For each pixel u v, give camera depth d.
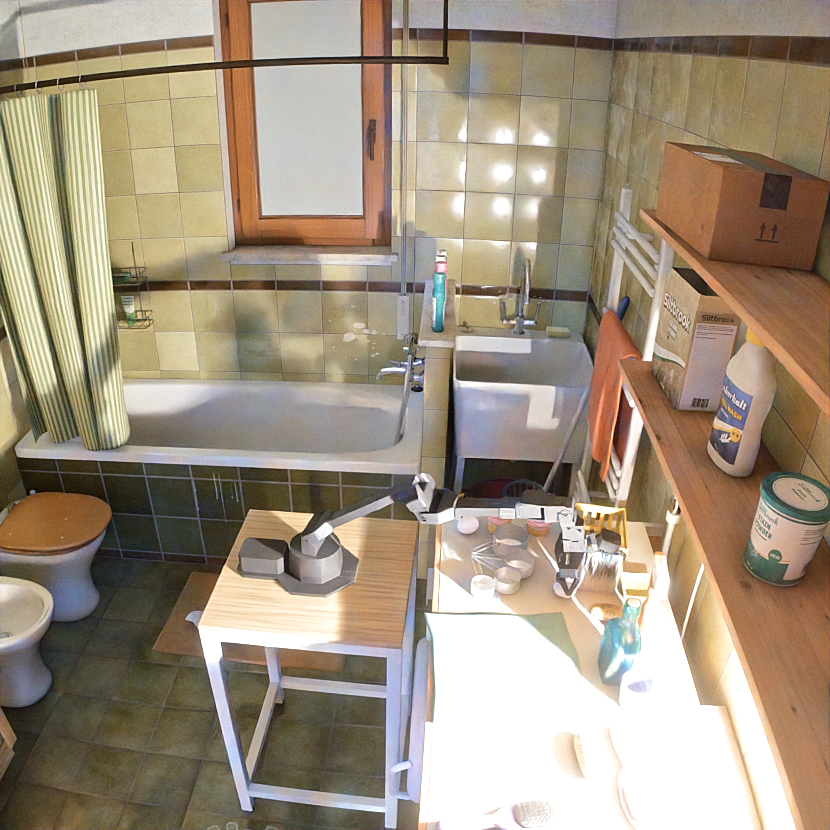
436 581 1.674
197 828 2.074
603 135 2.600
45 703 2.463
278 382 3.347
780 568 0.905
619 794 1.188
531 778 1.226
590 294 2.939
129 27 2.510
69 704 2.465
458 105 2.600
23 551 2.529
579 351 3.003
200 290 3.146
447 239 2.916
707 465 1.185
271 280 3.092
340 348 3.246
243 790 2.044
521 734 1.308
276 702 2.468
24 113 2.111
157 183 2.877
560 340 2.998
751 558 0.940
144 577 3.057
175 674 2.604
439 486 2.777
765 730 0.740
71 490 2.973
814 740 0.708
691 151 1.099
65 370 2.628
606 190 2.611
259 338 3.254
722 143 1.426
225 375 3.377
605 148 2.611
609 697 1.375
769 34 1.144
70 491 2.977
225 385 3.337
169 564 3.132
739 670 1.302
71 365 2.605
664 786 1.195
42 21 2.499
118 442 2.810
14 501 2.928
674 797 1.175
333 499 2.864
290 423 3.402
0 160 2.220
